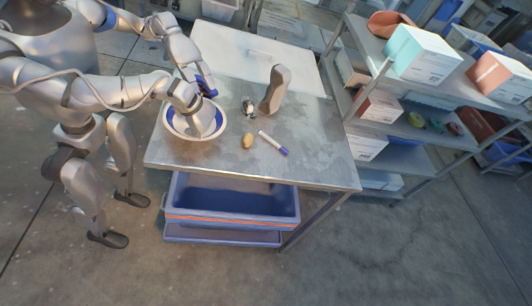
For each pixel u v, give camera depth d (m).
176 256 1.353
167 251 1.354
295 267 1.518
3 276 1.096
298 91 1.231
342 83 1.414
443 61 1.015
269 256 1.510
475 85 1.291
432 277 1.776
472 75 1.316
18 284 1.095
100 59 2.077
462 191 2.505
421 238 1.965
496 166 2.722
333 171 0.927
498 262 2.063
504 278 1.977
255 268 1.443
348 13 1.372
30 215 1.263
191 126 0.625
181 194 1.234
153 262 1.302
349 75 1.355
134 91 0.524
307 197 1.868
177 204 1.155
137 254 1.302
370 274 1.642
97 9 0.675
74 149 0.813
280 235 1.437
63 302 1.104
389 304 1.557
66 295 1.121
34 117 1.587
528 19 6.203
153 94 0.556
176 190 1.118
